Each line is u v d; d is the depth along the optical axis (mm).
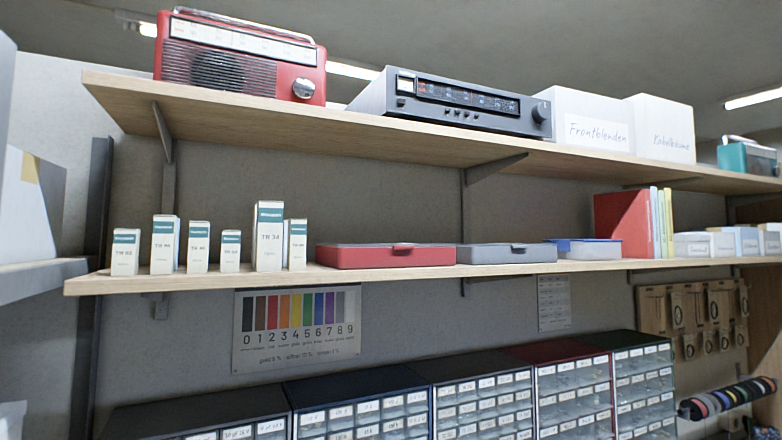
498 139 785
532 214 1189
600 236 1158
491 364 946
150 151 755
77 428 670
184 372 749
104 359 696
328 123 653
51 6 1505
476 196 1099
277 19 1585
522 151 855
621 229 1099
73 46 1821
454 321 1032
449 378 850
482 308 1076
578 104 942
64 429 664
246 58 670
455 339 1028
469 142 777
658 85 2243
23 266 433
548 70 2051
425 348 986
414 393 799
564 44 1775
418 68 2036
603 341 1164
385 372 885
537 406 939
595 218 1176
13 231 473
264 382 811
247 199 827
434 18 1571
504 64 1983
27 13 1553
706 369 1534
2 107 352
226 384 780
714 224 1651
